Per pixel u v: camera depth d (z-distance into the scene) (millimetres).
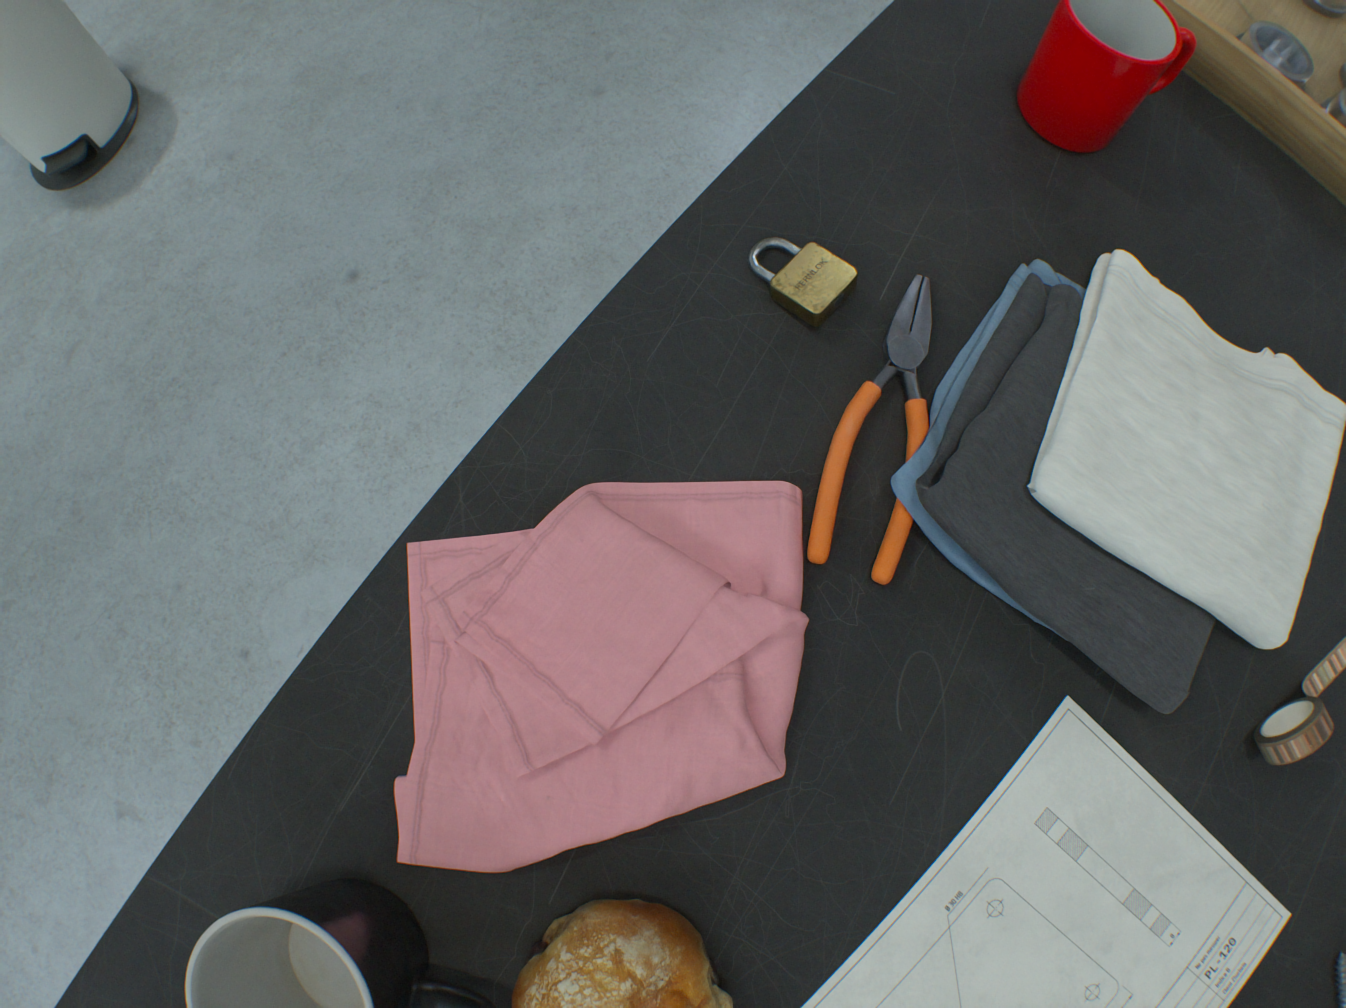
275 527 1257
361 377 1316
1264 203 462
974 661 396
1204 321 440
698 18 1495
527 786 373
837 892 370
